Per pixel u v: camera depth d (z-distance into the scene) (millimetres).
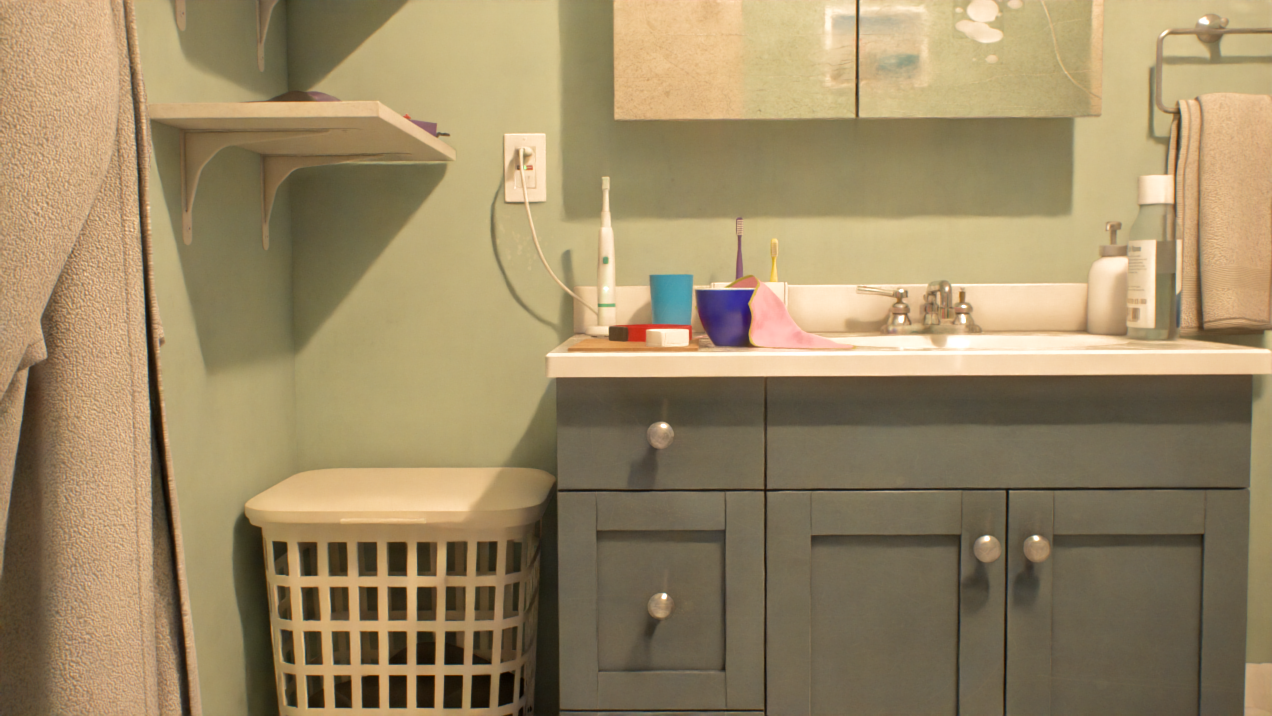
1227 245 1915
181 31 1588
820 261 2047
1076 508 1553
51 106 991
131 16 1062
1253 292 1935
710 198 2043
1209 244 1932
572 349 1562
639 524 1566
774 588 1567
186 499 1597
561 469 1563
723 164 2039
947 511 1557
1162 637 1570
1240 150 1928
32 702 1092
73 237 1002
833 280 2048
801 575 1566
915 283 2046
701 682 1577
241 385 1810
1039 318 2028
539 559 1976
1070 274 2040
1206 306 1931
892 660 1578
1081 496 1552
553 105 2039
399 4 2033
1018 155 2029
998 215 2036
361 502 1728
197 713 1127
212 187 1696
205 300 1668
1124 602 1568
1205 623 1559
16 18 980
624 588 1579
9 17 977
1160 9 2009
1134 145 2024
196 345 1634
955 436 1550
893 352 1518
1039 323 2028
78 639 1025
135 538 1069
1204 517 1552
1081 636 1572
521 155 1970
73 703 1019
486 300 2062
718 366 1520
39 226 982
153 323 1080
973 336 1905
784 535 1563
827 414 1552
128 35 1066
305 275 2065
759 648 1573
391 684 1970
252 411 1858
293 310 2069
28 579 1090
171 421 1549
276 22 1985
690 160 2040
